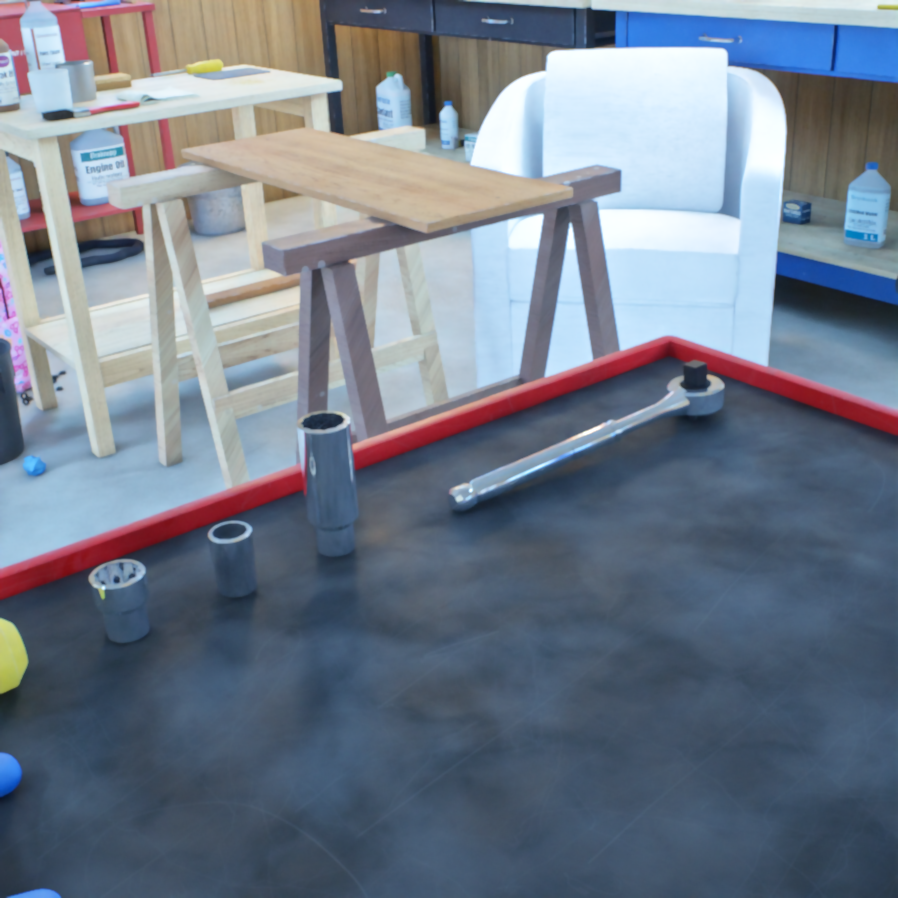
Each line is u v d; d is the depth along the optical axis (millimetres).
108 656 465
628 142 3128
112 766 406
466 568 512
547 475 588
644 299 2796
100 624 486
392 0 4491
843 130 3783
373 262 2895
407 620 478
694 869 351
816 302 3672
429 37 5230
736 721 411
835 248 3339
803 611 470
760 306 2757
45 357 3143
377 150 2442
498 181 2137
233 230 4771
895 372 3141
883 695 420
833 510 542
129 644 472
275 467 2805
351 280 1937
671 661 444
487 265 2842
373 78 5334
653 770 391
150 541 545
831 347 3325
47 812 387
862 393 3027
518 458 607
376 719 422
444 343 3506
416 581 504
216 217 4717
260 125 5071
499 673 443
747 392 669
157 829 377
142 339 2957
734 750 398
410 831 371
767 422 631
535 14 3895
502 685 436
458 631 469
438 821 375
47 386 3172
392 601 491
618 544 524
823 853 355
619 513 549
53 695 444
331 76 4998
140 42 4644
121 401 3222
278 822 378
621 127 3125
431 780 392
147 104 2742
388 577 508
